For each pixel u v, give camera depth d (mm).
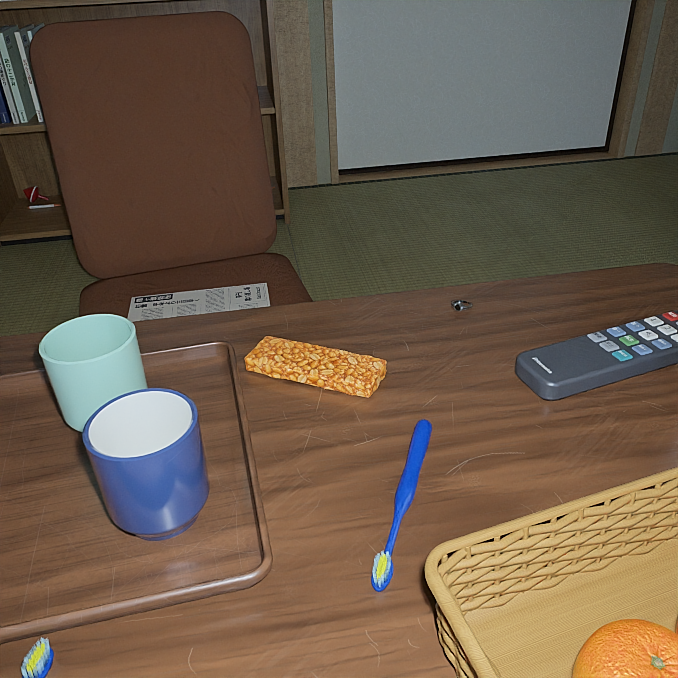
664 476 373
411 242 1739
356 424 512
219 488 454
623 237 1720
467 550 340
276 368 559
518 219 1845
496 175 2159
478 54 2058
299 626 367
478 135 2198
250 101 1410
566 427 500
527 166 2225
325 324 640
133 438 434
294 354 572
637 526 381
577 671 306
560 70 2128
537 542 354
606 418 508
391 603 377
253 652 355
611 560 387
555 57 2103
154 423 435
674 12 2039
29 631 352
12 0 1502
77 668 351
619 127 2228
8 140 1905
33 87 1620
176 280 1388
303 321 646
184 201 1423
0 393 553
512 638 352
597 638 308
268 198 1479
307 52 1923
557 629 356
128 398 419
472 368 570
